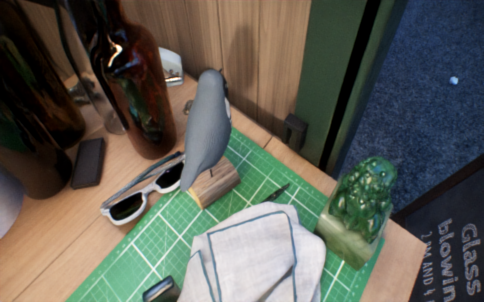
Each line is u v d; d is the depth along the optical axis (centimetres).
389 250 37.3
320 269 33.7
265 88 51.9
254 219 38.0
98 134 49.7
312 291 31.5
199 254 34.4
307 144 43.4
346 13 27.9
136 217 40.9
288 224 38.0
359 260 33.8
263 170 44.2
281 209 39.0
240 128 49.5
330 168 42.8
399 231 38.7
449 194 94.5
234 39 50.3
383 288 34.9
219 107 31.9
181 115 51.6
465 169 90.3
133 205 40.8
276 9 40.4
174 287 30.6
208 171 41.3
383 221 32.4
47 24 141.5
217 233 36.6
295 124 40.7
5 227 39.9
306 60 34.6
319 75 34.5
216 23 51.2
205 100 31.6
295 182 42.9
